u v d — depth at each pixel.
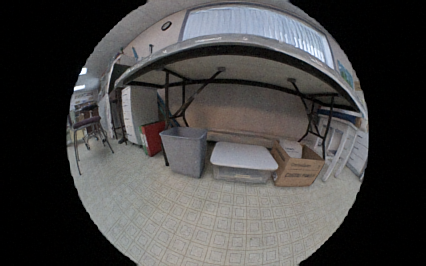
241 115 0.897
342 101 0.211
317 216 0.148
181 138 0.403
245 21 0.483
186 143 0.410
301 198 0.308
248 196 0.400
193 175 0.507
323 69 0.118
